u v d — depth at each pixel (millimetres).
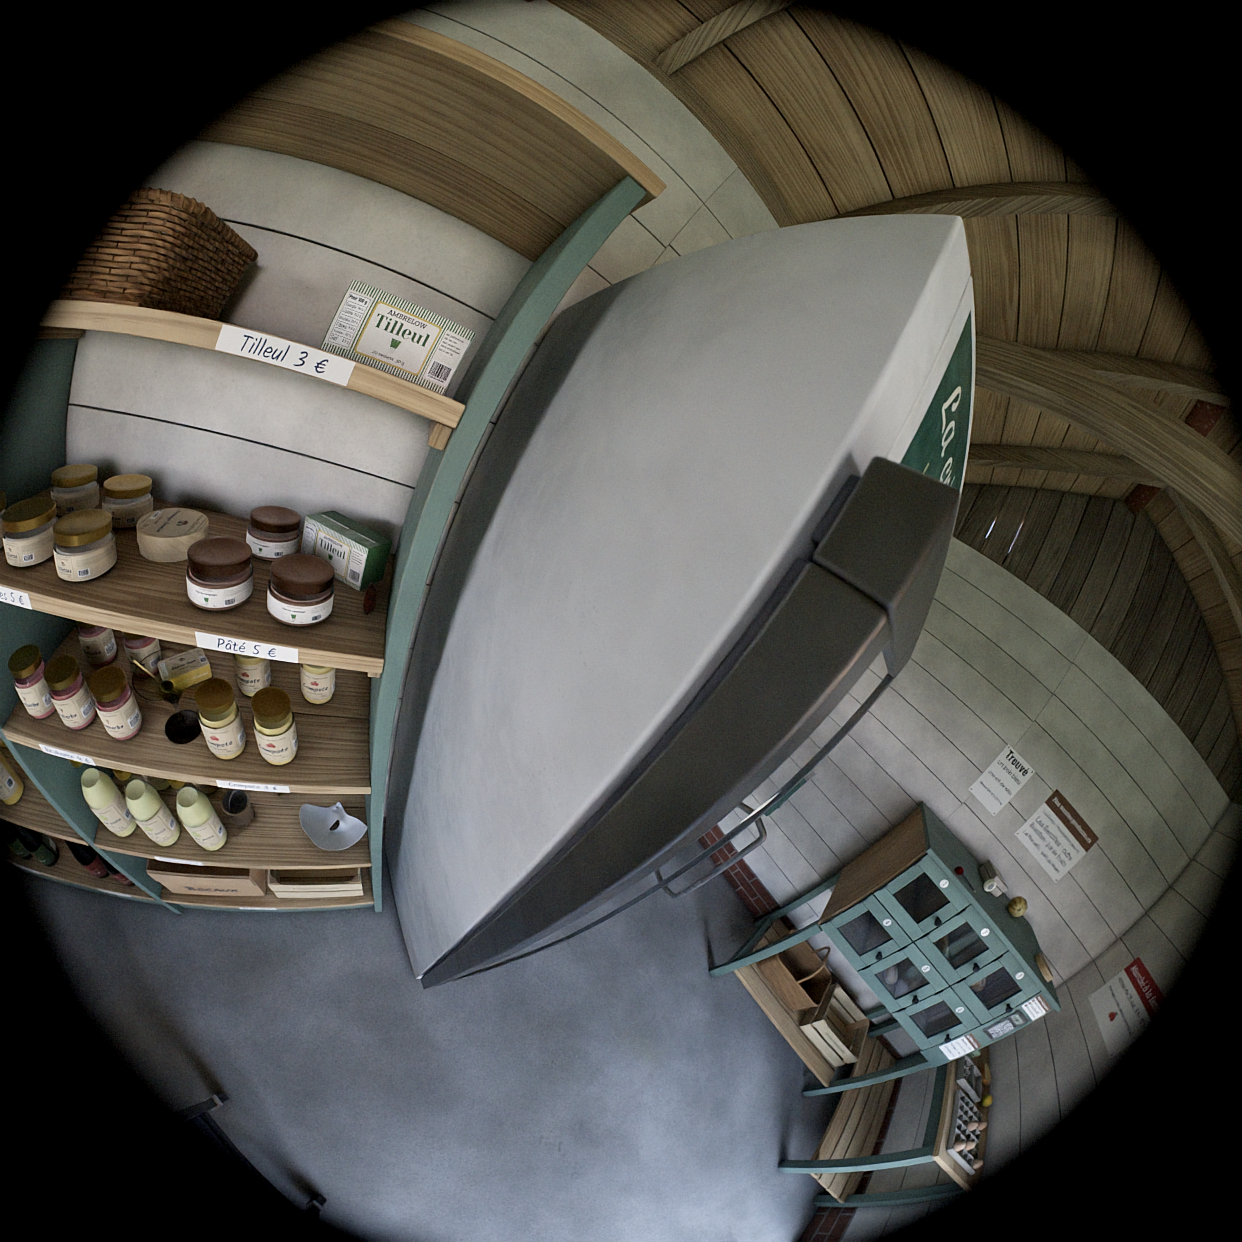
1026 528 881
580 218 199
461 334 220
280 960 438
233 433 263
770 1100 535
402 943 765
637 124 179
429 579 628
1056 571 762
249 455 300
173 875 256
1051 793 651
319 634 303
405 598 320
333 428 368
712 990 1082
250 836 418
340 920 694
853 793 1417
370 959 647
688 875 1736
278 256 141
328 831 570
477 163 131
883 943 712
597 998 905
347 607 367
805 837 1543
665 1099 539
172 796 312
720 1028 892
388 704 383
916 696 1279
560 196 184
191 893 311
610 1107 479
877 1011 818
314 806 588
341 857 547
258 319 187
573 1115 423
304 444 353
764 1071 685
